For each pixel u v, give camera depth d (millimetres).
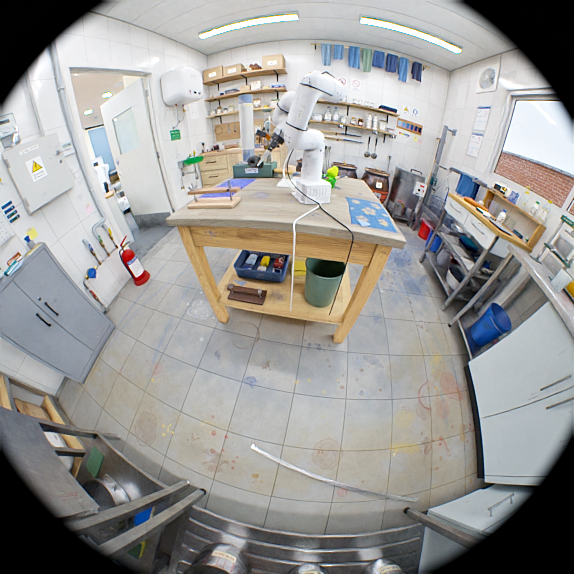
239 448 633
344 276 1166
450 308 1210
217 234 661
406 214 2549
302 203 649
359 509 355
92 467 245
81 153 618
